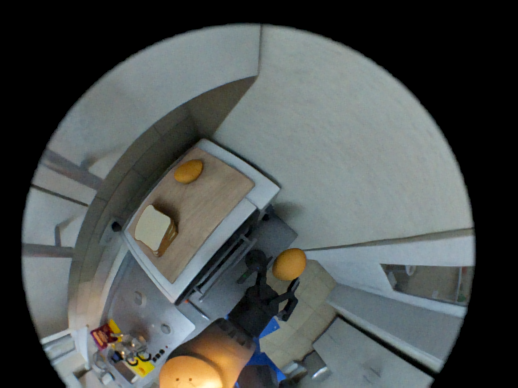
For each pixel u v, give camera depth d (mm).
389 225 184
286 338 1501
